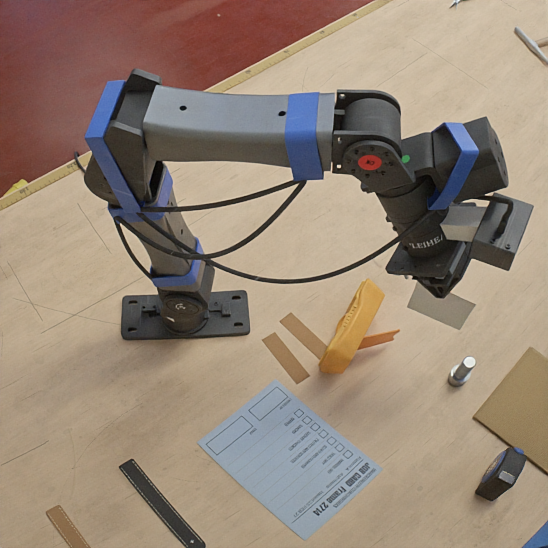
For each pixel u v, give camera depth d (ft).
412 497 2.179
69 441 2.456
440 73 4.160
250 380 2.693
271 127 1.835
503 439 2.311
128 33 9.078
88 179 2.052
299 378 2.687
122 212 2.157
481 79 4.097
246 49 8.704
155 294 3.027
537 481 2.125
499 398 2.468
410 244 2.014
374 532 2.072
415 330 2.824
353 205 3.419
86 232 3.354
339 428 2.479
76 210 3.467
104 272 3.164
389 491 2.216
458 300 2.226
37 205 3.495
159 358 2.793
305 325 2.897
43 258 3.228
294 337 2.852
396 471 2.287
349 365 2.718
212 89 4.139
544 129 3.727
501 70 4.153
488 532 1.981
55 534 2.092
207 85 8.216
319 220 3.359
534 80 4.062
